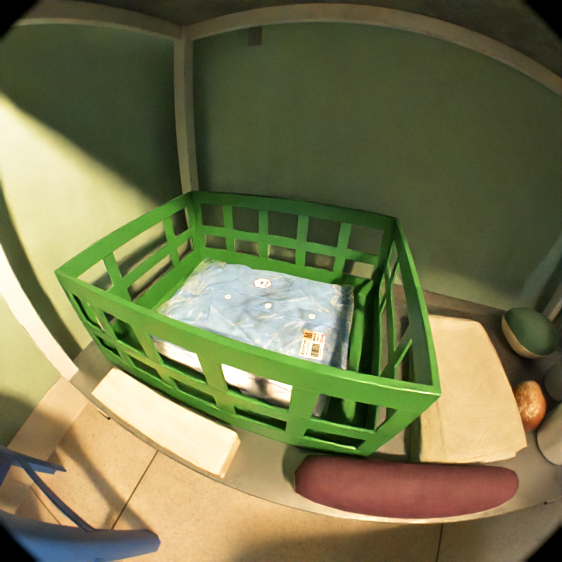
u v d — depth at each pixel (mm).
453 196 438
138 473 318
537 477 144
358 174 493
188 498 299
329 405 316
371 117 409
